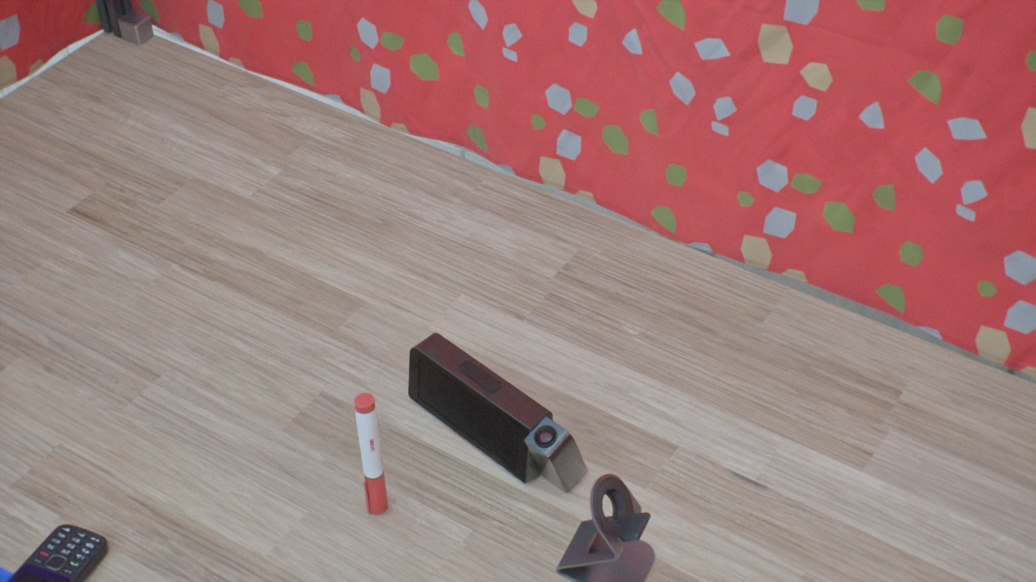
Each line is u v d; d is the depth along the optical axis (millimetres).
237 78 1944
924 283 1545
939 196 1476
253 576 1390
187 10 1965
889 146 1481
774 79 1507
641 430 1496
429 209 1748
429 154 1820
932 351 1558
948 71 1396
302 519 1434
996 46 1352
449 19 1721
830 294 2111
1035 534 1393
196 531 1430
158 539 1425
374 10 1761
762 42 1489
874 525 1405
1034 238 1439
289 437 1508
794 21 1460
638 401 1523
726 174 1605
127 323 1632
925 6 1376
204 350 1599
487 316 1618
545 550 1397
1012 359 1531
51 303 1659
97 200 1781
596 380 1546
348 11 1794
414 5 1731
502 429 1440
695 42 1529
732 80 1533
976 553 1380
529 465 1435
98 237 1734
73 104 1916
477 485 1455
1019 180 1413
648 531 1408
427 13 1731
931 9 1374
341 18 1811
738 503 1428
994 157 1414
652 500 1434
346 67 1855
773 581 1365
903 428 1486
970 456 1459
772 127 1541
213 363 1585
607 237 1701
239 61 1955
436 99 1801
